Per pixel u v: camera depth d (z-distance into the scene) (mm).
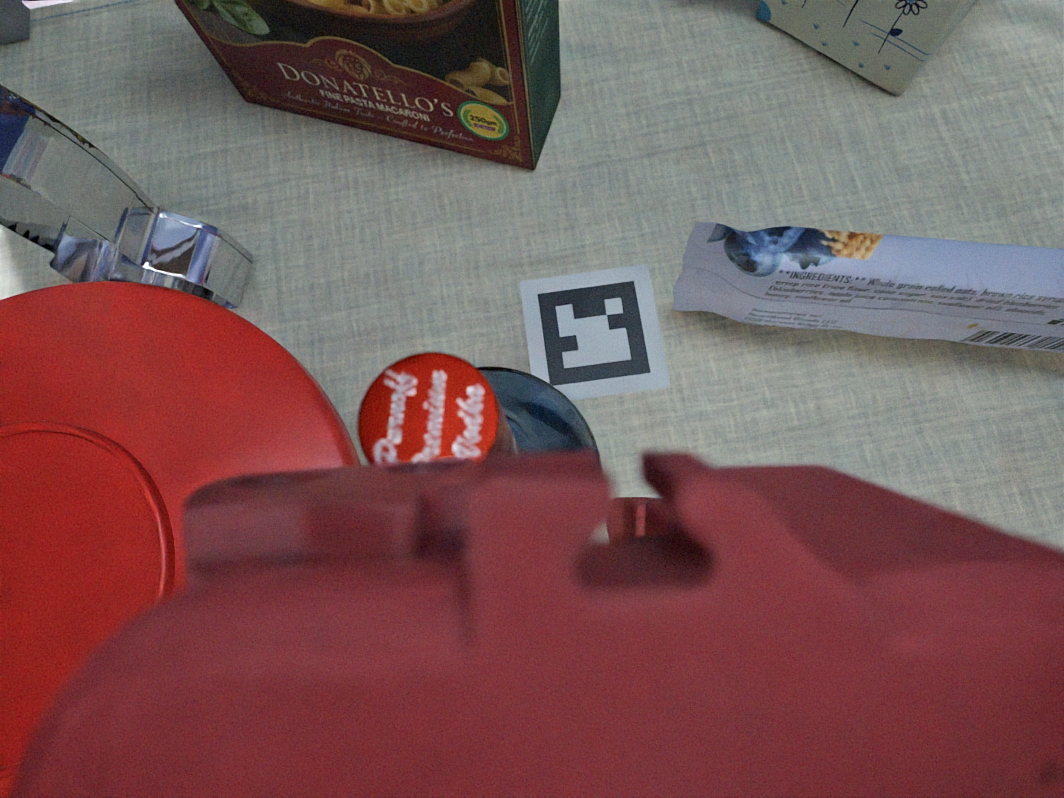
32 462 131
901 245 173
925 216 233
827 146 243
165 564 121
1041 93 244
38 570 125
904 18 220
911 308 187
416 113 234
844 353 221
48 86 272
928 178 237
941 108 245
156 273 242
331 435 135
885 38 230
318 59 221
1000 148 239
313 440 134
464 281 236
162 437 132
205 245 218
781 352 222
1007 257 170
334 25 202
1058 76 245
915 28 220
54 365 139
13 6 271
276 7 203
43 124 167
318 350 232
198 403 135
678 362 223
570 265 236
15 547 127
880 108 246
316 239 245
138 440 131
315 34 209
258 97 256
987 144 239
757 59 255
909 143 241
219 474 130
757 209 237
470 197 246
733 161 243
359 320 234
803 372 220
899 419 214
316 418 136
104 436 131
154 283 242
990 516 204
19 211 197
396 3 185
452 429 62
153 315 144
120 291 147
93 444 131
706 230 172
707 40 259
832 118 246
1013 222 230
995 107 243
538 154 244
